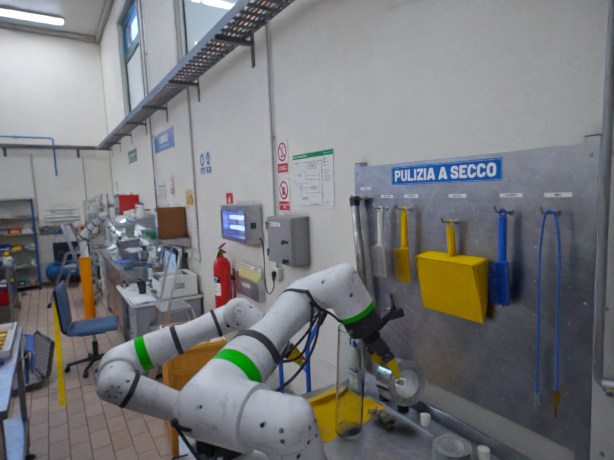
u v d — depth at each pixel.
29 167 8.465
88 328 4.261
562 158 1.159
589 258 1.124
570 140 1.182
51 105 8.580
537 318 1.259
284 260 2.377
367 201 1.878
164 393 1.374
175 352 1.535
